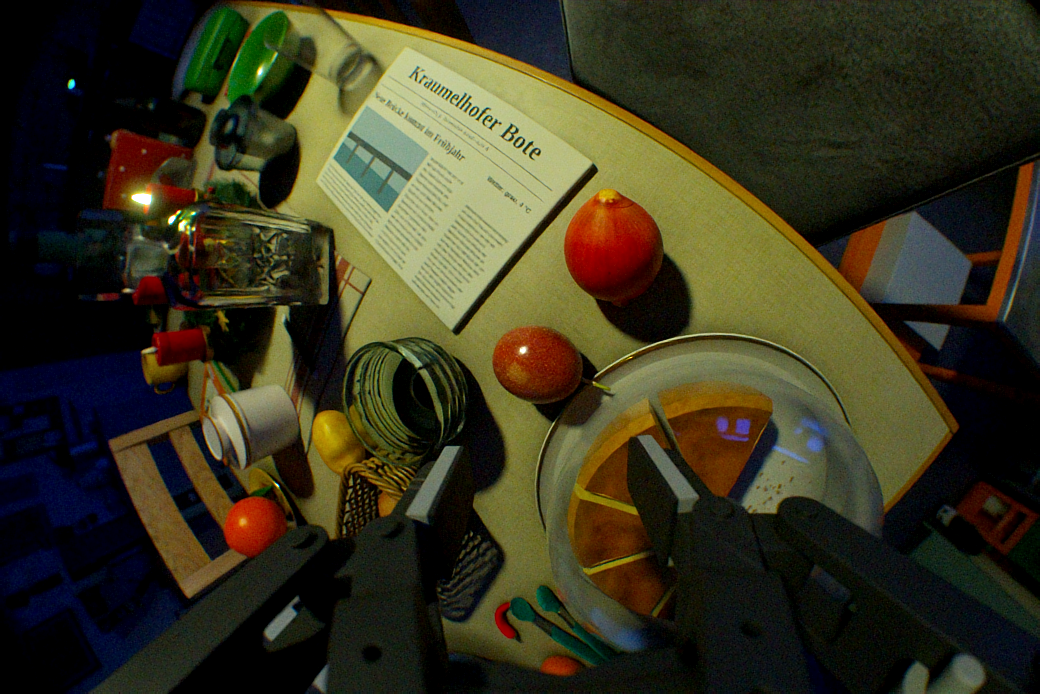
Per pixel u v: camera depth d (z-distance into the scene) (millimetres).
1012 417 563
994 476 566
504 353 221
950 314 273
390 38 263
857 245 578
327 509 404
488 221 261
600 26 237
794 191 256
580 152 234
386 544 51
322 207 319
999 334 204
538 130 237
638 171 230
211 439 289
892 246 491
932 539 642
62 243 308
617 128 228
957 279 416
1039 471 397
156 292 307
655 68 251
